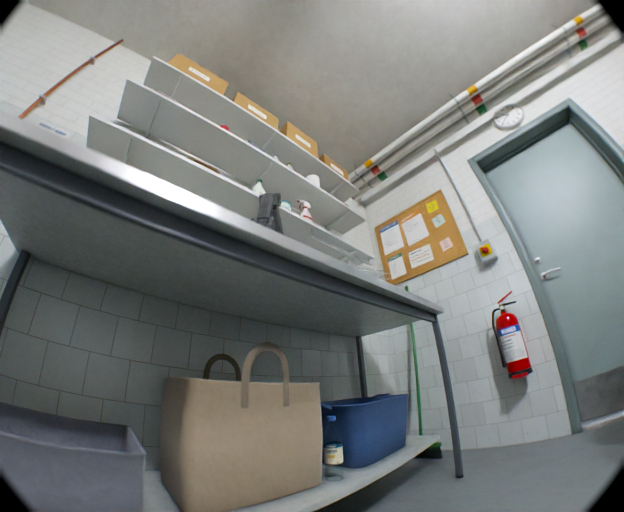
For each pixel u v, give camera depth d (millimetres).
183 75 1154
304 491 553
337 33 1347
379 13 1217
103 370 651
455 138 2009
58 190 320
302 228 1404
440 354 1148
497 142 1656
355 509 719
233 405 554
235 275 735
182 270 697
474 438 1171
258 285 804
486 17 1118
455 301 1625
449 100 1742
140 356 763
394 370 1803
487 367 1298
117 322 753
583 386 894
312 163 1805
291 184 1560
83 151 334
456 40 1309
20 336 489
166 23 1162
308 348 1337
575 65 1142
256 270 711
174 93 1238
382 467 701
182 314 949
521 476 618
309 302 965
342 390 1367
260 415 587
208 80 1307
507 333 1159
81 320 662
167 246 581
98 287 748
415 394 1599
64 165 329
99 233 513
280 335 1249
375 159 2133
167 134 1161
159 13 1093
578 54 1111
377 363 1705
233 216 532
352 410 809
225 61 1468
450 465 993
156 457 631
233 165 1396
